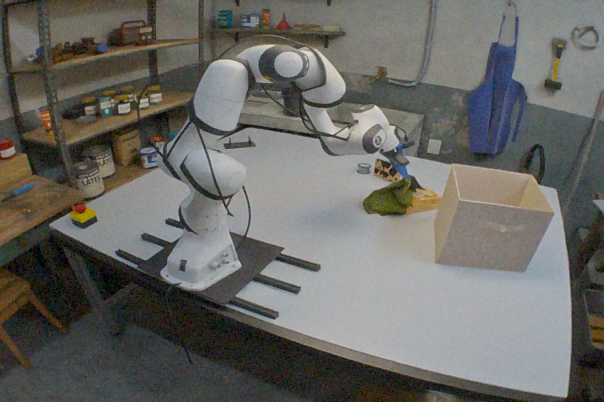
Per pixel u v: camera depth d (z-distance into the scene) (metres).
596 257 1.955
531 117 2.090
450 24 1.990
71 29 1.596
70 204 1.379
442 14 1.973
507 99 2.067
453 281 1.048
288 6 2.309
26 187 1.365
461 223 1.027
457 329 0.875
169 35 2.261
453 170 1.162
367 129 1.087
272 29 2.269
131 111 1.872
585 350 1.224
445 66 2.154
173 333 1.678
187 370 1.482
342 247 1.193
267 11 2.303
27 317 1.620
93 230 1.206
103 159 1.912
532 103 2.042
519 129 2.165
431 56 2.154
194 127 0.834
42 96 1.618
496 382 0.710
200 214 0.922
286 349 1.640
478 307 0.946
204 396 1.361
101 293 1.707
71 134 1.548
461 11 1.915
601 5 1.504
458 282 1.044
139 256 1.100
